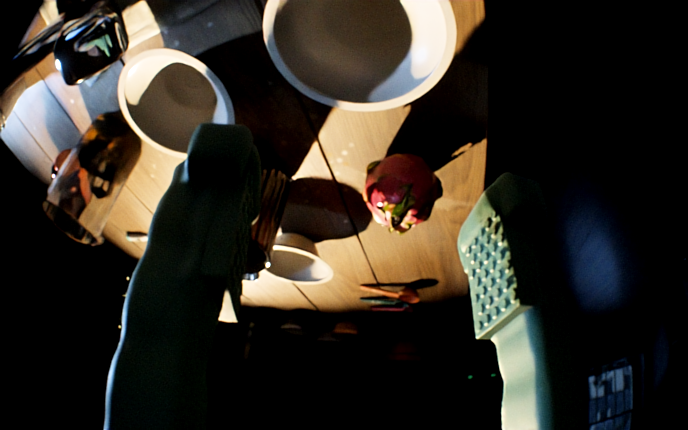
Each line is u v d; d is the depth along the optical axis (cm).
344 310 77.7
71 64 9.6
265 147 36.3
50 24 14.1
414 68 22.3
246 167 7.5
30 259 116.6
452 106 28.9
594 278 224.5
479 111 28.8
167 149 30.3
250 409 436.5
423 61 21.5
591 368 325.9
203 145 6.8
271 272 52.9
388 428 378.1
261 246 31.0
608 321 332.5
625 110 98.3
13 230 106.3
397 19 22.0
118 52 11.2
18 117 33.1
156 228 6.1
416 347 81.8
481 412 355.6
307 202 43.8
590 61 87.6
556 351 5.8
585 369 293.2
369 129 32.6
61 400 229.5
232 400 451.0
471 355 361.9
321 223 47.5
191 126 30.6
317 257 44.9
